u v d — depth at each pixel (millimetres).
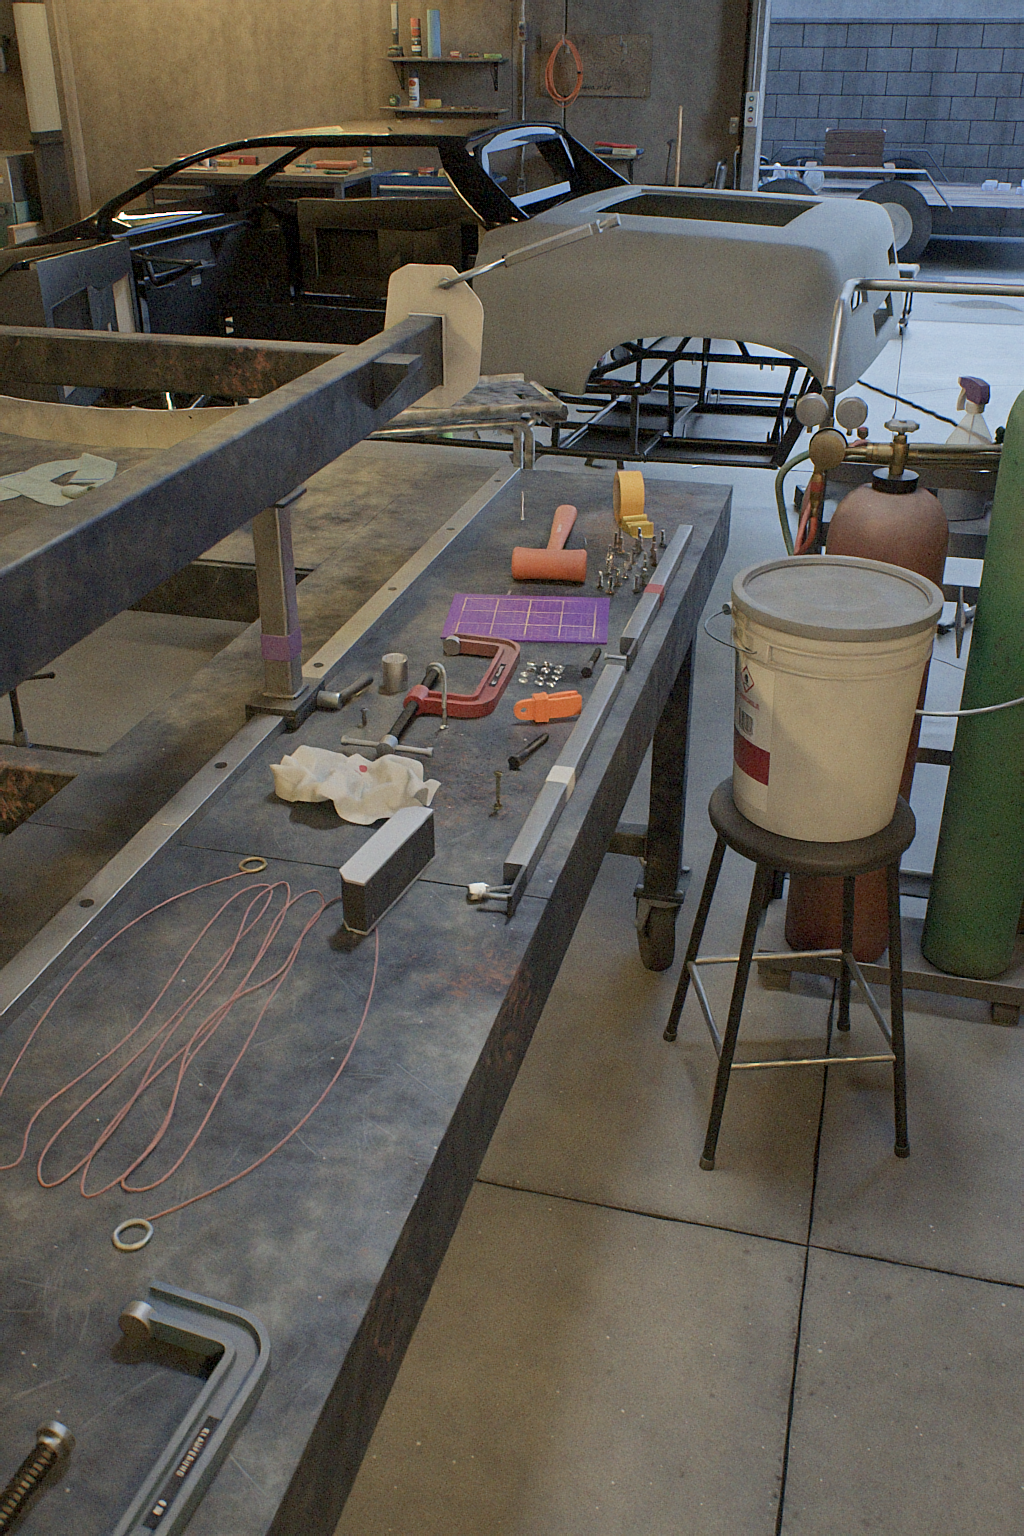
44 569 1184
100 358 2064
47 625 1198
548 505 2581
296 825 1540
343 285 6478
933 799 3579
